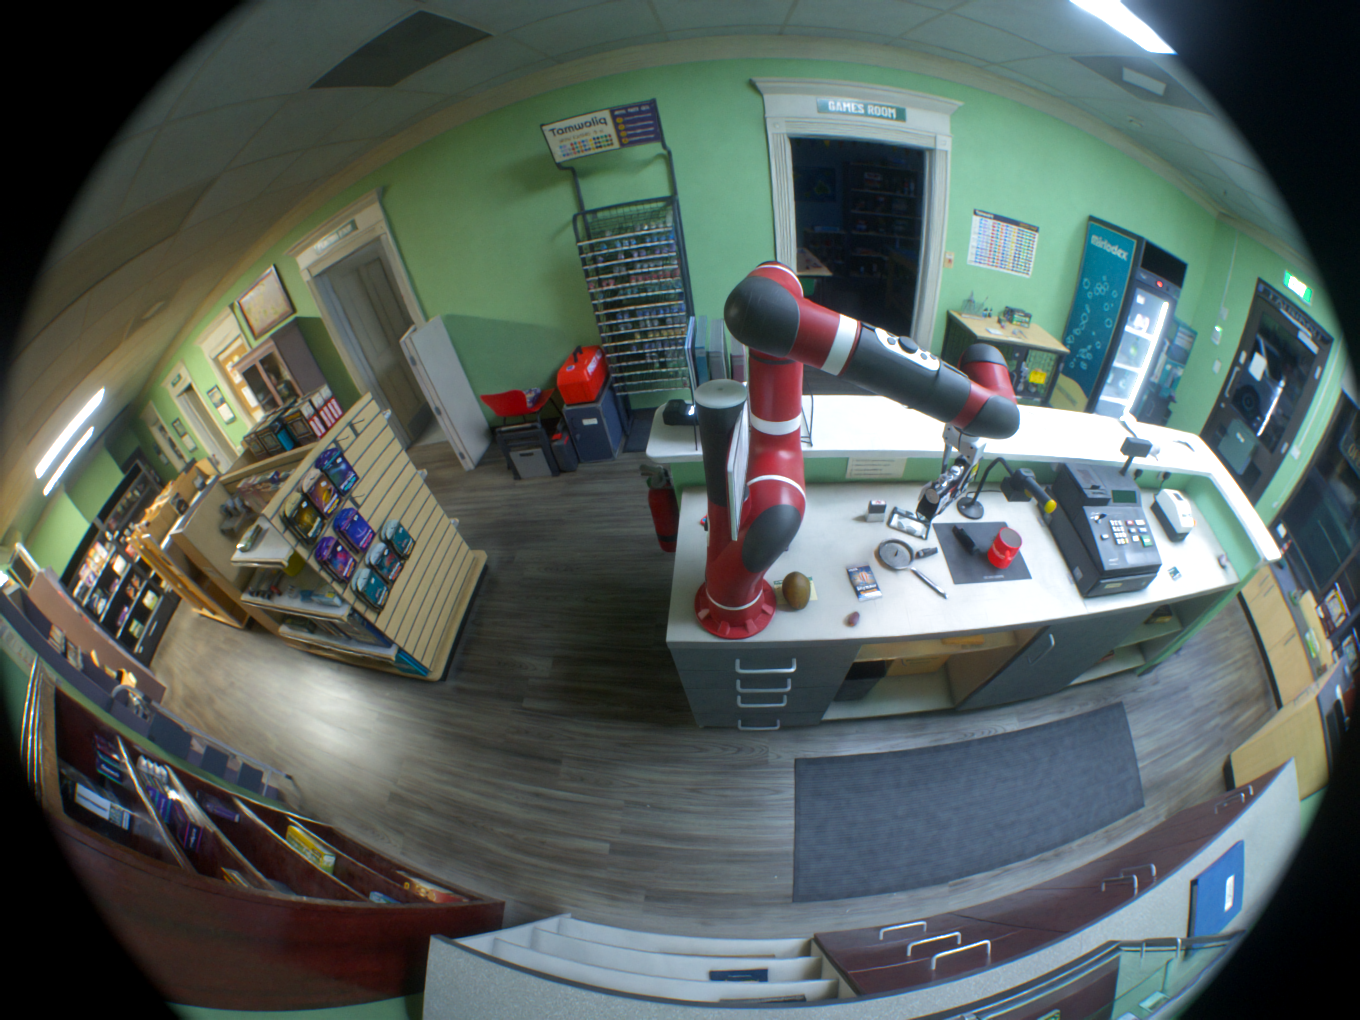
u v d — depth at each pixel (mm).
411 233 2122
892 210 4627
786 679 1172
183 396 3072
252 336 2514
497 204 2041
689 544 1223
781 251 2237
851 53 1101
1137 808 876
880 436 1120
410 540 1710
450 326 2751
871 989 450
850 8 651
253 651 2245
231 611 2415
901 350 480
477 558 2394
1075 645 988
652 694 1842
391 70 653
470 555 2313
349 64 491
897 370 487
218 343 2470
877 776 1429
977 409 487
